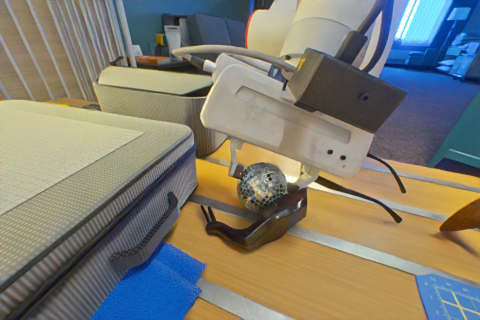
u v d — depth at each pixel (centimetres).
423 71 614.8
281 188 22.6
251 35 32.9
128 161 18.0
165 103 32.1
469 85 427.7
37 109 28.9
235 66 20.4
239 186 23.8
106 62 100.2
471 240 23.5
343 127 22.6
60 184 15.0
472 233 24.4
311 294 17.9
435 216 26.3
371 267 20.3
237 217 25.2
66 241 11.6
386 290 18.4
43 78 73.8
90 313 14.3
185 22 153.1
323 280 19.0
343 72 12.2
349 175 23.8
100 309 14.9
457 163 142.4
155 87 32.4
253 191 22.3
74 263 12.4
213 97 20.8
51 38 78.2
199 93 42.8
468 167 138.3
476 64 436.5
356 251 21.5
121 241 16.0
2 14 65.3
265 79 20.8
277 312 16.5
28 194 13.9
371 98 13.0
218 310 16.6
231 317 16.2
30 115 26.6
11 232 11.3
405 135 182.1
